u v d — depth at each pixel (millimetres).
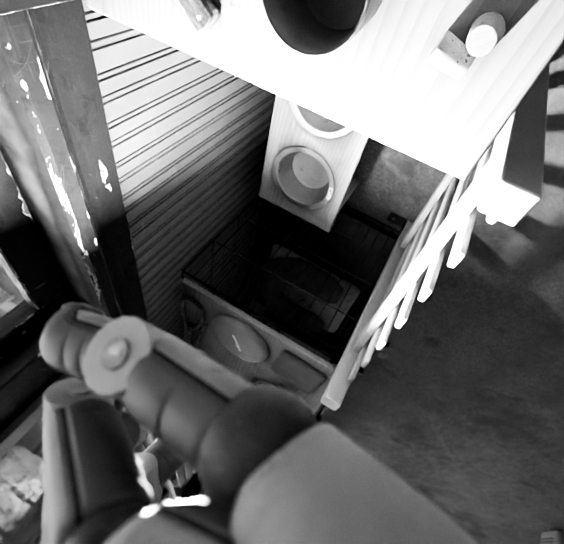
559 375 1471
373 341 826
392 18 288
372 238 1463
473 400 1835
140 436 106
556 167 1008
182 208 1002
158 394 56
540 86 559
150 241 938
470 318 1502
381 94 328
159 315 1215
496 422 1860
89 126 575
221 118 951
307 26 301
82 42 498
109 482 53
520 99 282
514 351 1503
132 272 899
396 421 2345
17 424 791
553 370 1469
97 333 66
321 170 1103
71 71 504
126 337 63
